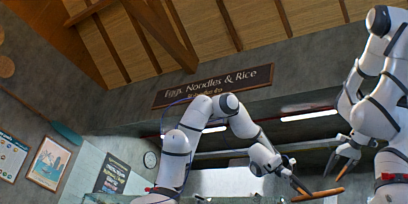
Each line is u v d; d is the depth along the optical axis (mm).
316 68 2893
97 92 4884
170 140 1280
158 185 1255
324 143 4295
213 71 3756
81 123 4548
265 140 1642
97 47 4732
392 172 765
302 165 5227
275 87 3053
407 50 823
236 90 3294
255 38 3570
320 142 4296
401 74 834
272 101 3046
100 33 4562
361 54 2678
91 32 4632
